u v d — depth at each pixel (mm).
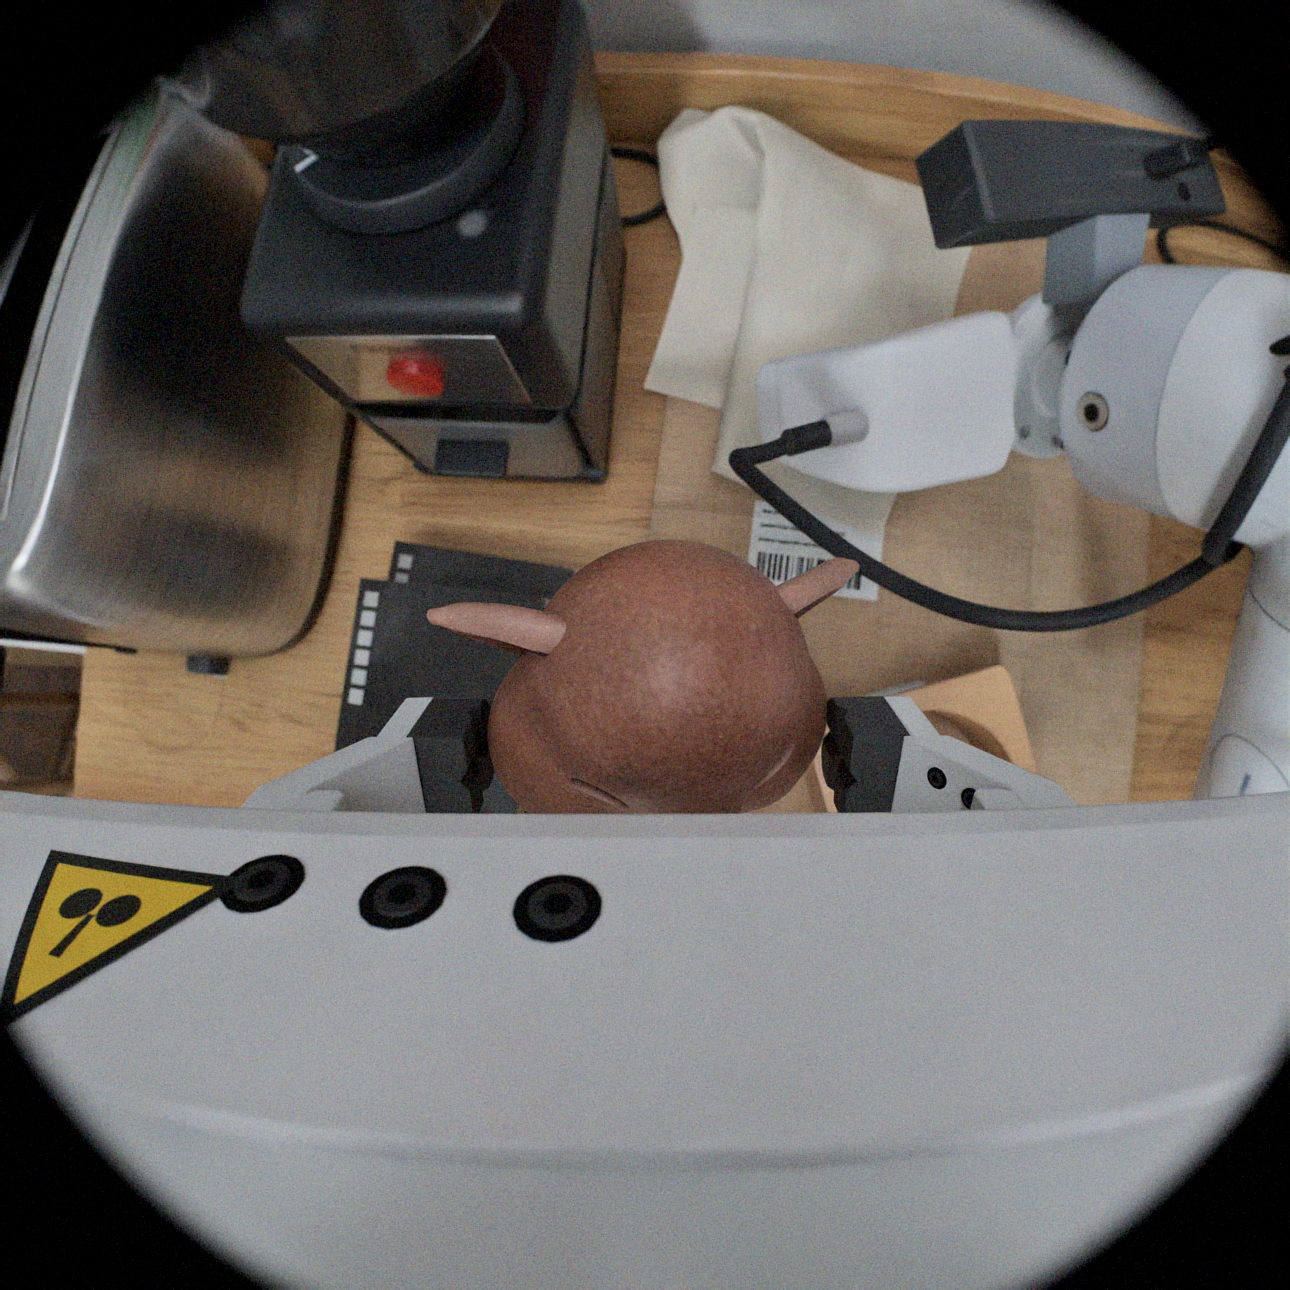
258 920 57
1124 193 180
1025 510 371
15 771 872
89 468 218
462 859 66
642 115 379
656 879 63
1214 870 61
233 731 392
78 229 213
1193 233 380
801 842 68
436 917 59
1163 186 183
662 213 400
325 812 74
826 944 56
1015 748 319
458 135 197
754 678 92
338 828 70
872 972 53
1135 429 173
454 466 313
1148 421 168
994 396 217
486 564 356
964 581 370
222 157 256
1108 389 177
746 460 204
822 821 72
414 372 237
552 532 389
